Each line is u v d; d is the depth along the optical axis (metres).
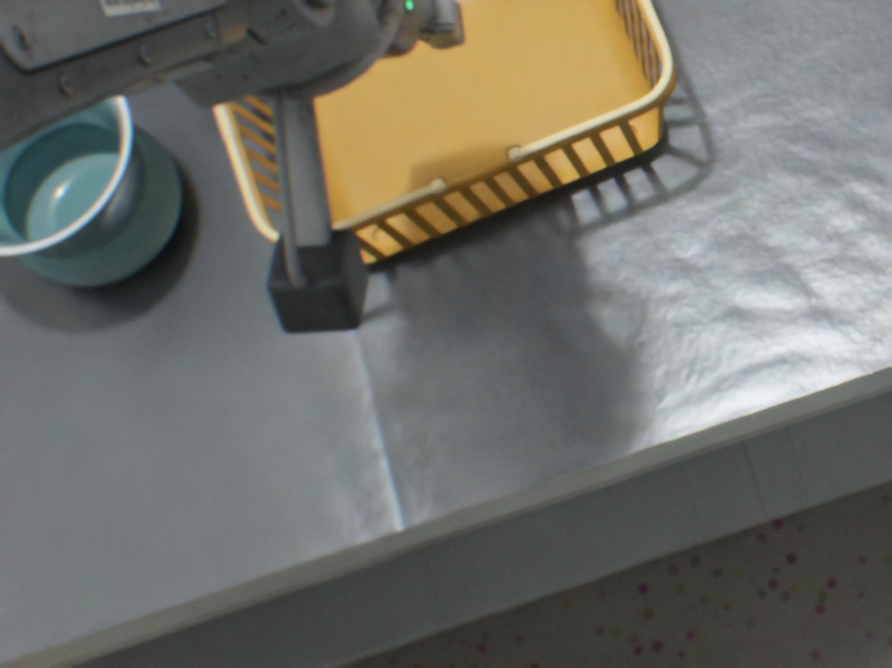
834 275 0.759
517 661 1.431
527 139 0.785
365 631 1.209
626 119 0.706
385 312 0.766
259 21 0.444
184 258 0.780
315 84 0.541
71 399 0.762
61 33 0.299
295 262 0.534
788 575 1.440
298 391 0.757
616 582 1.446
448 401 0.752
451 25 0.629
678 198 0.775
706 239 0.768
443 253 0.773
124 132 0.711
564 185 0.780
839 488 1.221
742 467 1.230
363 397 0.755
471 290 0.767
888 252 0.761
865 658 1.415
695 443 0.758
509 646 1.435
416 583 1.218
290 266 0.534
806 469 1.227
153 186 0.752
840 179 0.773
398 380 0.756
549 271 0.768
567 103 0.789
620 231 0.772
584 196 0.778
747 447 1.234
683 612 1.435
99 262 0.744
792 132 0.782
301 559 0.734
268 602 1.220
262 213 0.698
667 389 0.748
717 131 0.784
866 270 0.759
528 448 0.743
